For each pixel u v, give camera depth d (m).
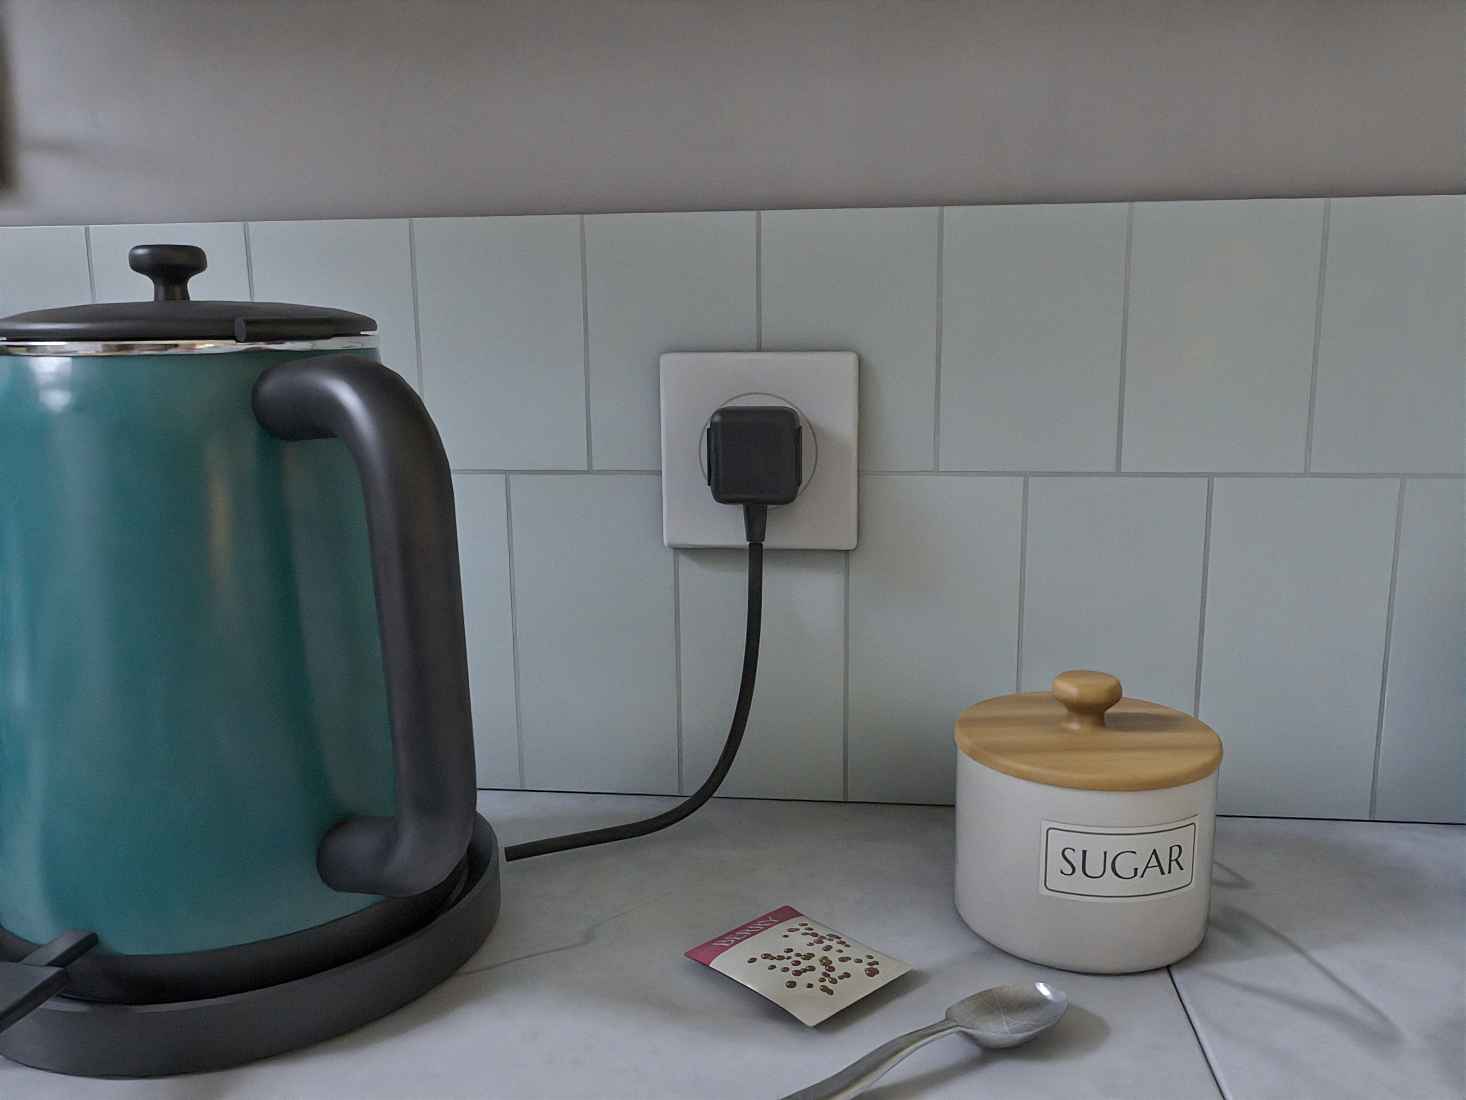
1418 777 0.516
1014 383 0.505
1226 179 0.490
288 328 0.359
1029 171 0.498
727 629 0.540
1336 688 0.513
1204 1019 0.379
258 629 0.362
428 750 0.330
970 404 0.509
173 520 0.351
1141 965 0.402
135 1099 0.346
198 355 0.351
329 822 0.376
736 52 0.503
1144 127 0.490
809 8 0.497
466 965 0.416
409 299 0.529
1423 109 0.476
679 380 0.513
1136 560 0.513
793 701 0.543
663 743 0.554
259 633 0.362
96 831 0.356
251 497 0.359
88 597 0.351
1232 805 0.528
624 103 0.512
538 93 0.516
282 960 0.371
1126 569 0.514
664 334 0.519
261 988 0.374
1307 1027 0.374
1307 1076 0.350
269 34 0.525
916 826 0.524
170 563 0.351
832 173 0.508
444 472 0.327
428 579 0.324
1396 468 0.493
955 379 0.508
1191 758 0.402
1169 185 0.493
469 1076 0.355
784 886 0.470
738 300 0.512
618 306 0.519
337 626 0.378
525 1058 0.363
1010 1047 0.366
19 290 0.550
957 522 0.519
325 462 0.375
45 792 0.359
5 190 0.552
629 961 0.417
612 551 0.540
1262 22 0.477
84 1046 0.353
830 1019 0.381
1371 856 0.490
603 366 0.524
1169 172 0.492
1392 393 0.488
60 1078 0.356
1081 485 0.510
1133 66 0.486
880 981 0.393
